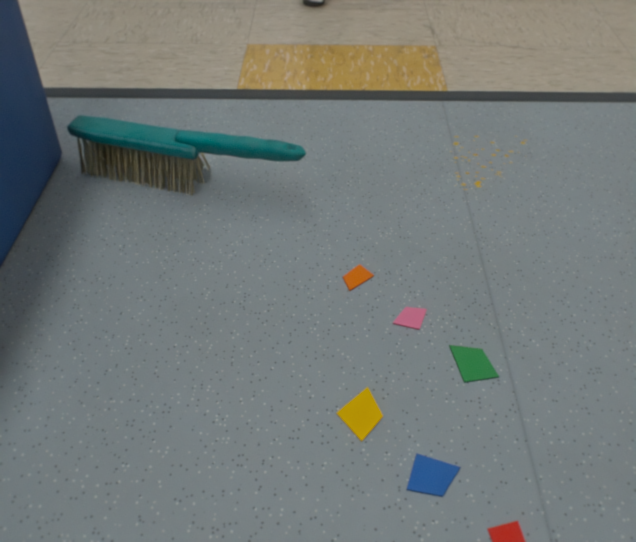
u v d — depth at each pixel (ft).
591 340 1.648
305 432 1.448
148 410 1.489
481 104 2.529
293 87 2.625
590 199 2.083
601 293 1.771
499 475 1.373
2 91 1.765
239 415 1.480
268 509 1.316
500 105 2.524
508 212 2.032
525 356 1.609
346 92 2.582
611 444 1.429
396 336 1.655
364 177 2.167
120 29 3.034
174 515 1.306
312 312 1.716
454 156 2.262
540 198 2.086
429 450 1.416
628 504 1.327
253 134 2.362
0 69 1.746
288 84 2.643
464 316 1.707
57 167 2.204
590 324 1.688
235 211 2.030
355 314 1.711
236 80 2.668
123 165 2.187
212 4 3.260
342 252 1.891
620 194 2.103
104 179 2.154
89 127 2.051
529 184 2.141
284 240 1.929
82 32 3.007
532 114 2.474
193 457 1.401
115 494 1.339
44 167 2.084
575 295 1.766
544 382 1.551
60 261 1.858
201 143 1.952
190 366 1.583
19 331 1.663
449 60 2.809
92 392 1.525
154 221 1.993
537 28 3.060
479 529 1.287
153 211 2.029
